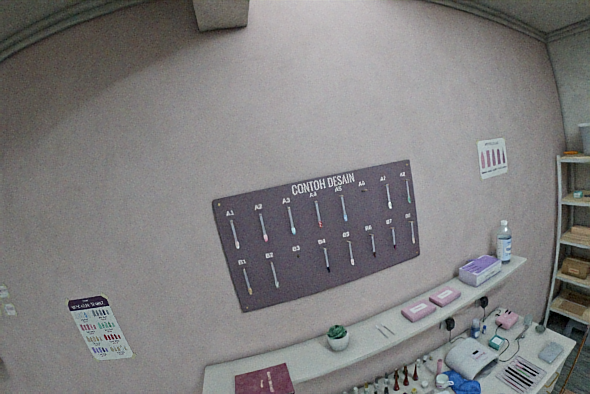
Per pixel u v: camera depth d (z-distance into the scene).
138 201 0.747
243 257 0.841
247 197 0.832
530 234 1.346
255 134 0.838
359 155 0.944
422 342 1.121
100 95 0.679
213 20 0.703
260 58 0.821
